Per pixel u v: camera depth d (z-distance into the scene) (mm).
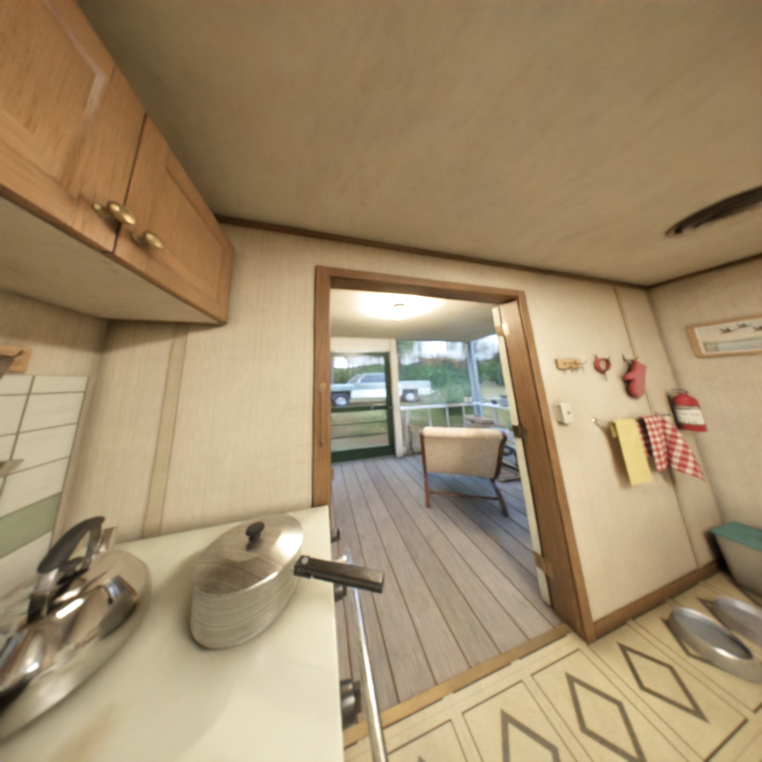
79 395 534
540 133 519
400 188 659
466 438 1485
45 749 221
